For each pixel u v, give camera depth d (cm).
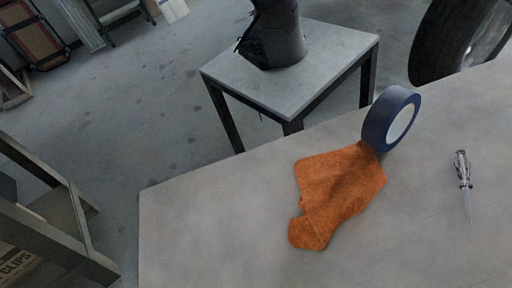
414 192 47.6
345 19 239.0
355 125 59.9
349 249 44.2
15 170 209.1
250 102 77.3
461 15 116.7
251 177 57.5
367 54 79.8
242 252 47.8
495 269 38.4
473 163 48.6
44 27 296.0
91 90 261.2
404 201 47.0
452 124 54.5
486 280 37.9
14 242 95.8
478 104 56.2
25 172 204.8
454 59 124.5
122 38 323.6
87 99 252.2
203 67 89.8
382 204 47.6
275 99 71.8
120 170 183.3
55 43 304.7
